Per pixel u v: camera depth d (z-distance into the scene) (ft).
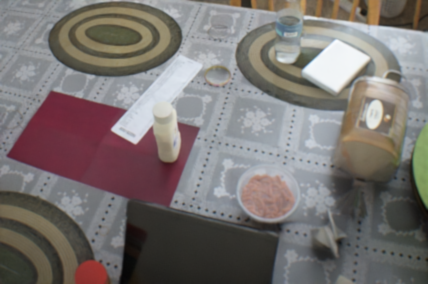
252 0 4.593
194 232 2.276
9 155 3.388
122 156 3.229
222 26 4.151
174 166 3.094
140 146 3.273
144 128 3.394
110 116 3.538
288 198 2.565
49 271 2.630
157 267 2.347
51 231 2.842
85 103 3.690
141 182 3.038
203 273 2.249
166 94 3.627
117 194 2.994
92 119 3.546
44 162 3.293
